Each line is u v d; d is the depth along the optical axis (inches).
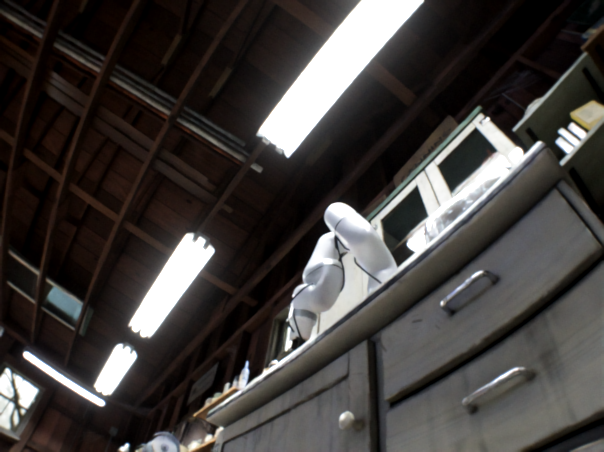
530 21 80.26
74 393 173.20
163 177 157.65
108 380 139.28
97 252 166.11
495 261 19.64
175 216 165.43
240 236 171.93
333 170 149.43
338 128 148.69
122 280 172.05
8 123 139.86
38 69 86.59
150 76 144.80
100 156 152.51
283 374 31.21
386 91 135.22
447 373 19.48
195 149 157.25
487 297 18.72
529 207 20.12
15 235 157.45
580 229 15.09
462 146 54.56
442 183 50.31
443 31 110.24
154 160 105.89
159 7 130.35
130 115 148.88
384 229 64.45
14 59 88.19
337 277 41.21
